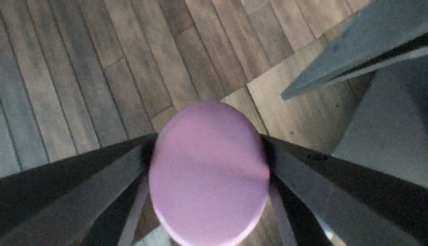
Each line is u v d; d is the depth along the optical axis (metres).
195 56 1.201
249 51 1.201
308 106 0.409
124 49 1.211
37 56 1.212
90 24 1.232
